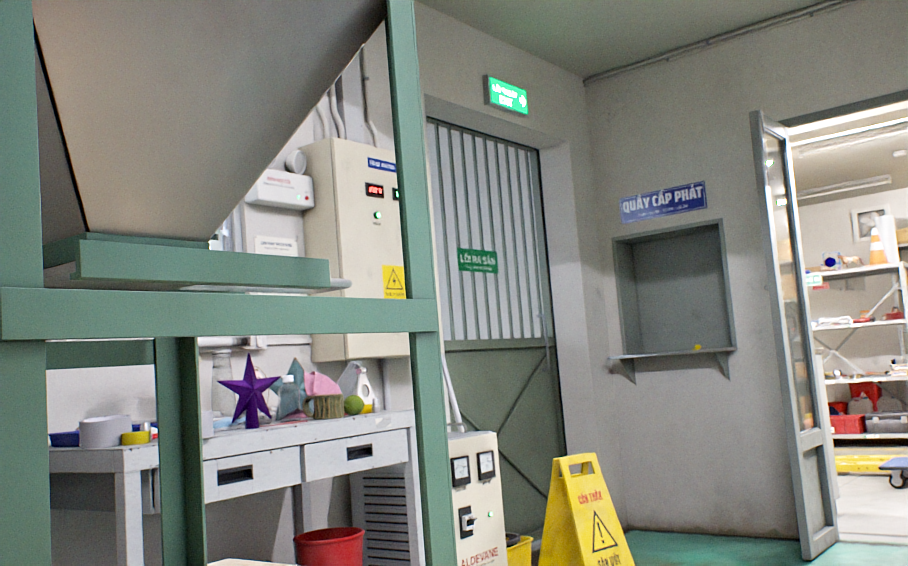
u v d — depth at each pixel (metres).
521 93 4.419
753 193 4.451
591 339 4.769
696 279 4.836
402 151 0.525
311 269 0.572
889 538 4.142
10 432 0.322
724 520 4.496
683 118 4.696
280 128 0.524
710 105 4.607
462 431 3.407
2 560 0.314
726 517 4.490
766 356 4.386
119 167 0.458
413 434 2.640
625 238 4.879
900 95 4.053
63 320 0.340
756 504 4.399
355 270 3.045
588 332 4.752
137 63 0.441
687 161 4.674
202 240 0.516
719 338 4.747
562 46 4.546
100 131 0.442
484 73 4.233
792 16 4.342
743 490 4.440
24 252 0.334
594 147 5.025
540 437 4.689
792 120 4.346
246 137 0.508
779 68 4.394
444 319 5.673
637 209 4.840
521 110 4.399
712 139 4.593
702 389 4.584
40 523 0.326
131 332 0.362
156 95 0.456
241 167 0.515
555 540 3.220
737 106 4.518
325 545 2.546
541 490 4.600
